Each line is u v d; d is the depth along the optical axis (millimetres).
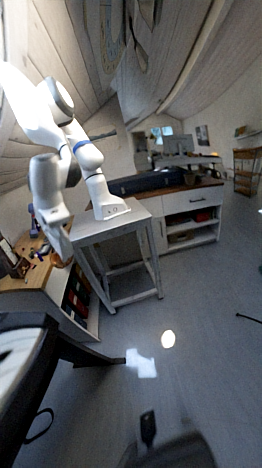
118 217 814
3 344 279
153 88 1832
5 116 507
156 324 957
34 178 283
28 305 579
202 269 1301
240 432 515
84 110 942
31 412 442
